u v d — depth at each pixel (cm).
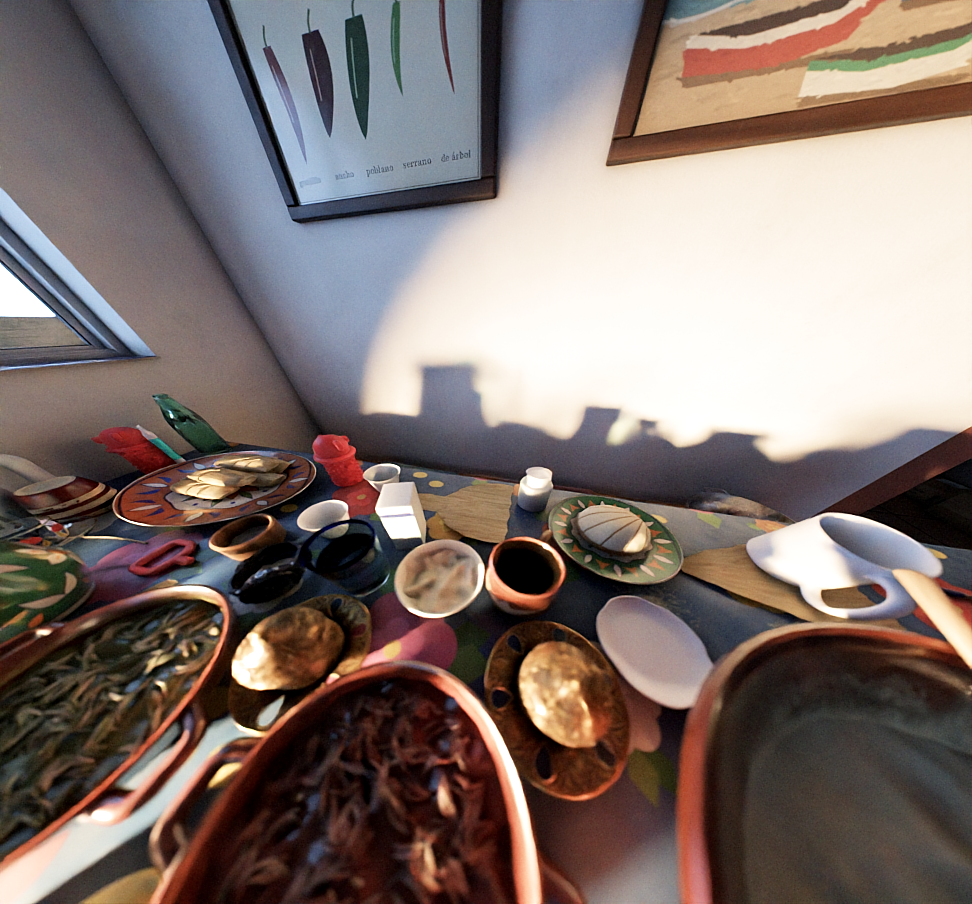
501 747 16.7
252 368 80.4
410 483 33.9
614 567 33.1
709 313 49.7
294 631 21.1
